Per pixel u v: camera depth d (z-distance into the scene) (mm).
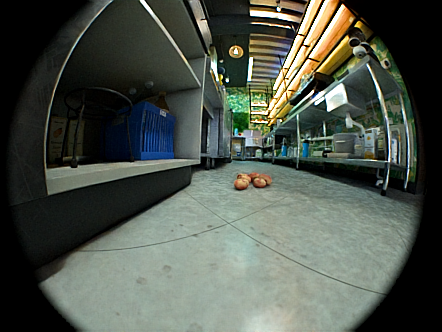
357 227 132
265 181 536
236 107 4672
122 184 200
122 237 147
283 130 2501
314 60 998
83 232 101
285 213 269
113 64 226
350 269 59
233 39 1948
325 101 804
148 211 259
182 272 109
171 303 65
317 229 176
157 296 70
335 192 403
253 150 4430
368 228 109
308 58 1015
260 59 2448
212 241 177
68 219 80
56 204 65
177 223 225
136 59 245
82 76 196
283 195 416
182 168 484
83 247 89
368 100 429
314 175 996
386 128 185
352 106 496
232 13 1126
